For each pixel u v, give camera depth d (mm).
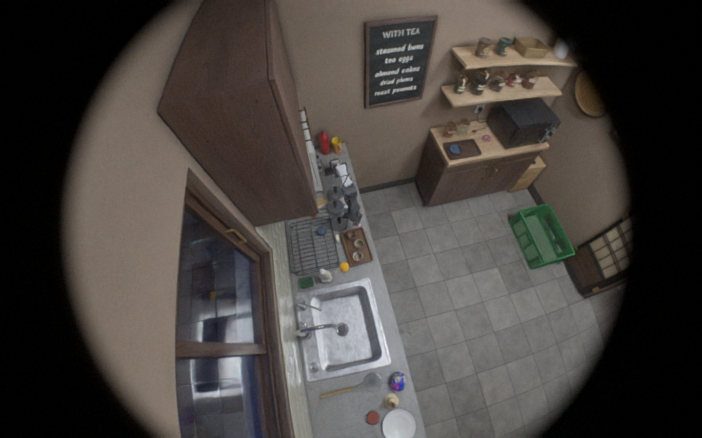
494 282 2433
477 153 2073
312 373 1418
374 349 1609
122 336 364
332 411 1325
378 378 1387
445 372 2119
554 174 2415
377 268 1672
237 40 703
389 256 2628
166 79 646
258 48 666
